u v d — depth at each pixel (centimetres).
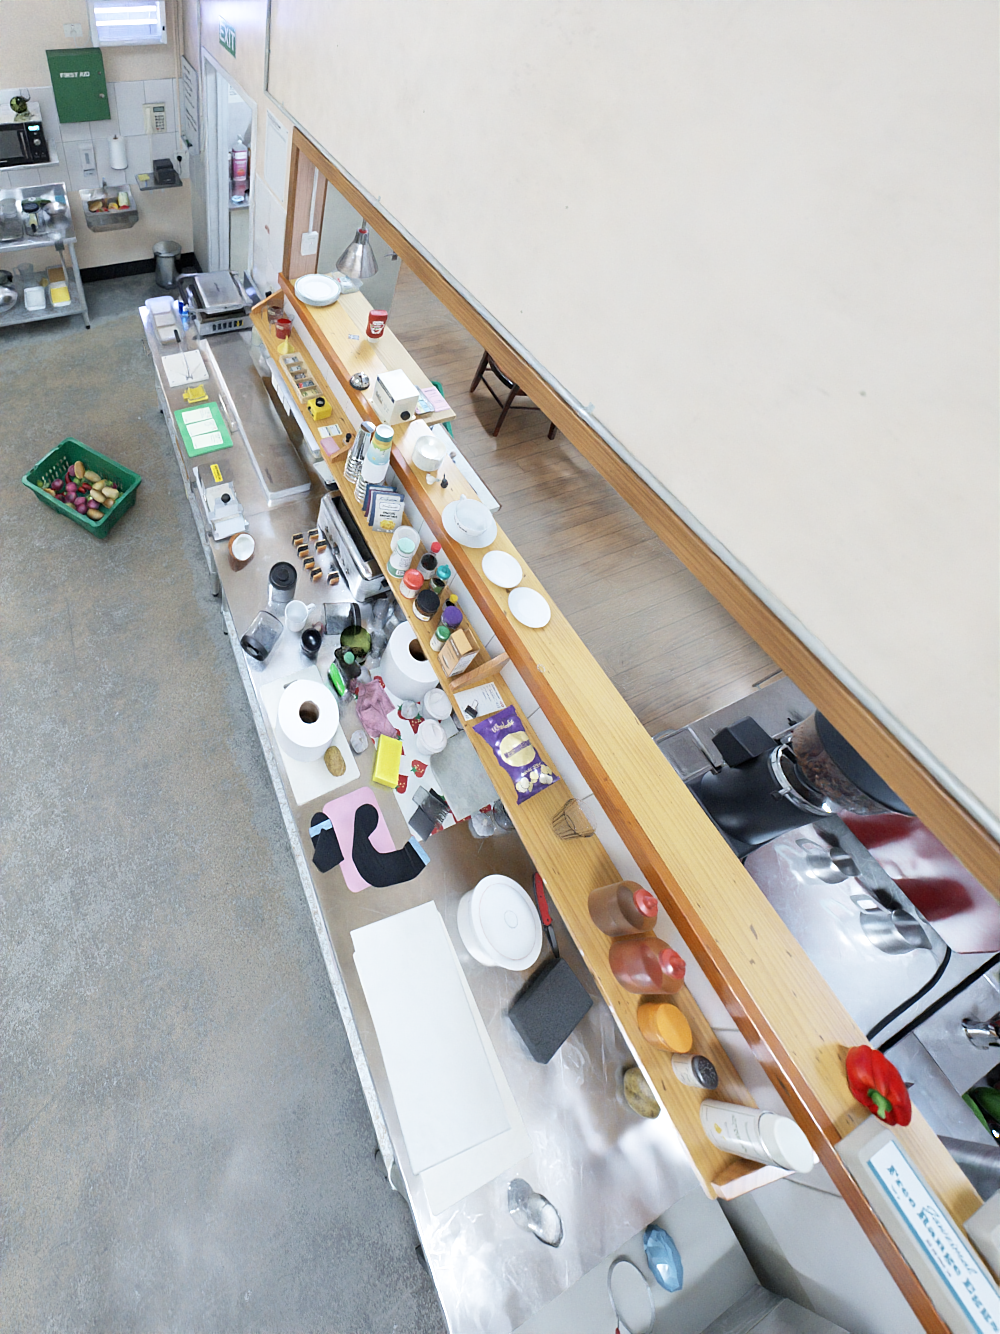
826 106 81.8
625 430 124.4
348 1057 201.1
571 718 159.1
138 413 415.7
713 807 177.0
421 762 191.0
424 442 219.0
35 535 342.0
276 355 296.0
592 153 119.0
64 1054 199.1
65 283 484.6
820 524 92.6
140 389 433.3
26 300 469.6
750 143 91.6
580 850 155.2
